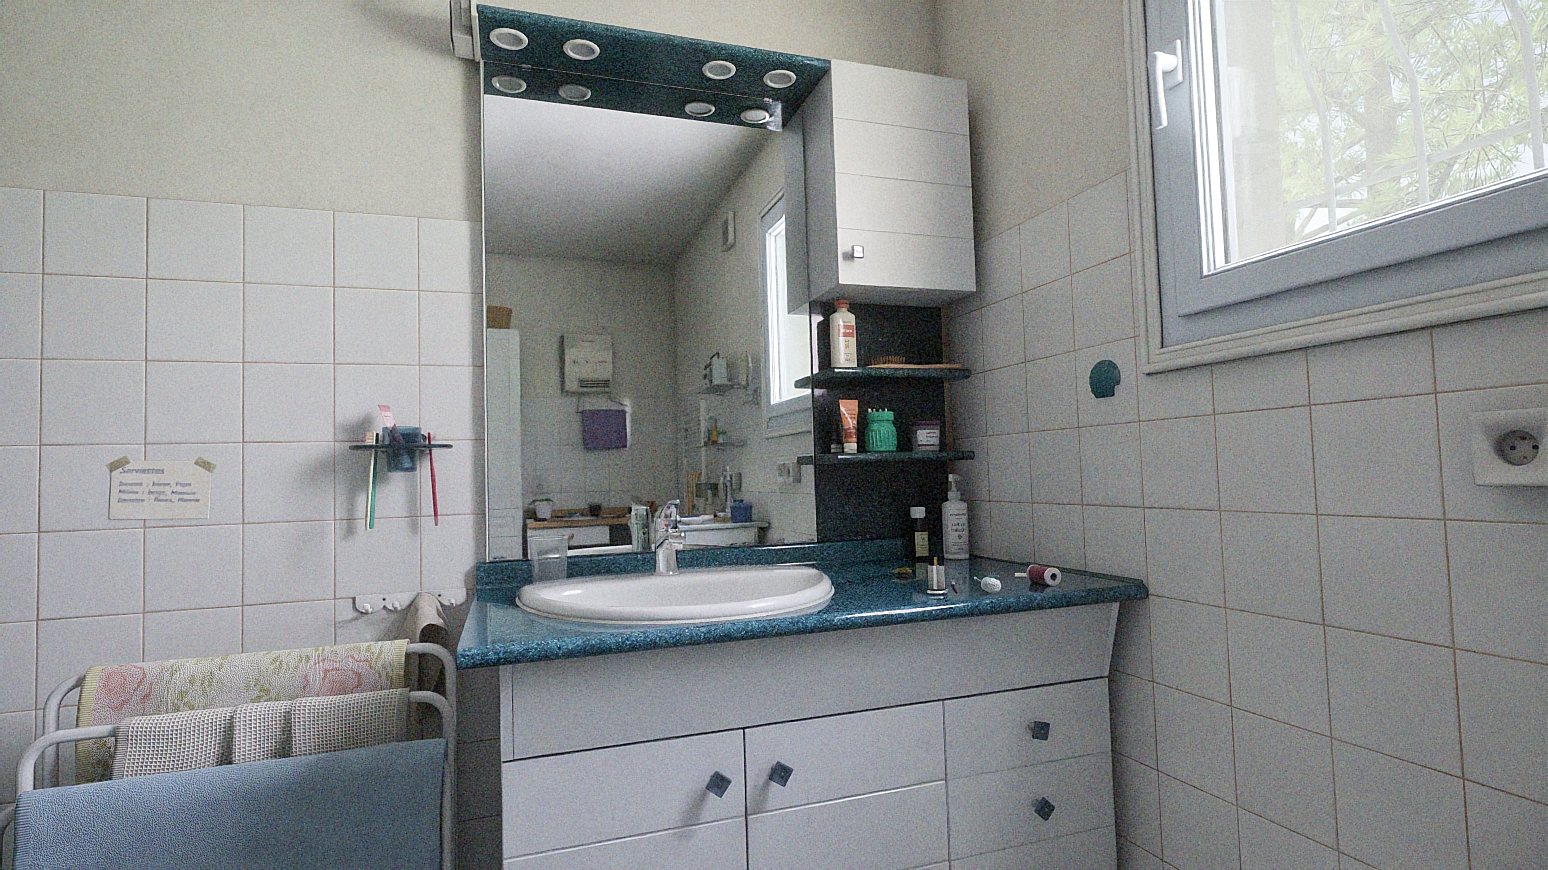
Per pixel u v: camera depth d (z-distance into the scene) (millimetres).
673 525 1479
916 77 1723
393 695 1270
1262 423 1123
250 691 1255
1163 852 1305
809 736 1184
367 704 1256
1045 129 1579
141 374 1378
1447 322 889
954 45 1895
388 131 1540
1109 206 1403
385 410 1460
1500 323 852
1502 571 853
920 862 1233
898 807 1226
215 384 1414
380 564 1486
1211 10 1209
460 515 1537
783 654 1147
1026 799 1303
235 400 1423
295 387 1455
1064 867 1320
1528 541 831
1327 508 1035
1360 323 979
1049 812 1282
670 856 1105
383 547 1489
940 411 1882
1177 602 1271
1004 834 1286
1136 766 1360
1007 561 1695
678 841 1110
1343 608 1017
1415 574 935
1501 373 851
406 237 1533
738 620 1109
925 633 1223
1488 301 848
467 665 972
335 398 1476
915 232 1700
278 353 1449
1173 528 1277
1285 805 1097
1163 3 1252
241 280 1437
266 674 1262
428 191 1558
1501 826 857
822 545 1761
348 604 1464
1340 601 1021
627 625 1096
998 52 1726
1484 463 836
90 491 1345
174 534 1381
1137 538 1351
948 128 1743
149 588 1365
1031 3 1616
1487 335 863
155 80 1416
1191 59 1205
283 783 1143
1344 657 1016
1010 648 1286
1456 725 897
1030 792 1306
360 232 1506
